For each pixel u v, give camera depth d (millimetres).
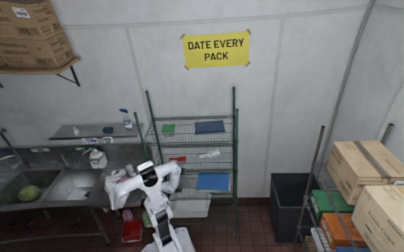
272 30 2157
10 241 3080
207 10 2084
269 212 3359
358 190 1588
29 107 2695
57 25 2124
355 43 2194
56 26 2109
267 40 2205
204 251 2987
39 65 2102
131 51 2301
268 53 2270
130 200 2548
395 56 1777
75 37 2255
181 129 2792
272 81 2424
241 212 3398
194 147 2925
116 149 2961
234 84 2453
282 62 2314
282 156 2971
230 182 3261
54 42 2073
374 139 1985
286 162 3023
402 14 1758
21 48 2031
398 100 1744
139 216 3454
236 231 3091
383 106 1879
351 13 2077
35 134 2901
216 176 2968
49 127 2838
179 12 2100
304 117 2648
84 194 3060
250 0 2033
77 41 2274
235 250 2974
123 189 1958
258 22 2124
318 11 2065
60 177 2917
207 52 2280
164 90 2518
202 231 3201
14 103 2675
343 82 2395
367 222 1421
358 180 1543
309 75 2379
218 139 2857
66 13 2148
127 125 2610
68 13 2147
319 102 2540
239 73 2387
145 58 2335
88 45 2289
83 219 3485
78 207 2557
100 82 2495
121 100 2604
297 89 2465
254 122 2705
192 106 2614
